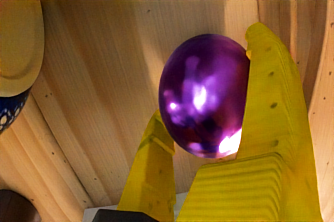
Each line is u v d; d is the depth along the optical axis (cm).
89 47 10.5
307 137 5.1
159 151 9.5
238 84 7.2
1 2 5.8
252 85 6.2
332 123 12.7
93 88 11.7
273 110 5.1
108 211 6.7
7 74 6.1
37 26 8.1
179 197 15.6
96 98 12.0
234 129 7.5
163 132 10.1
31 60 7.5
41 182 16.0
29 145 14.0
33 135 13.5
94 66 11.0
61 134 13.4
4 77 5.7
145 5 9.5
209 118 7.3
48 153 14.3
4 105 6.1
